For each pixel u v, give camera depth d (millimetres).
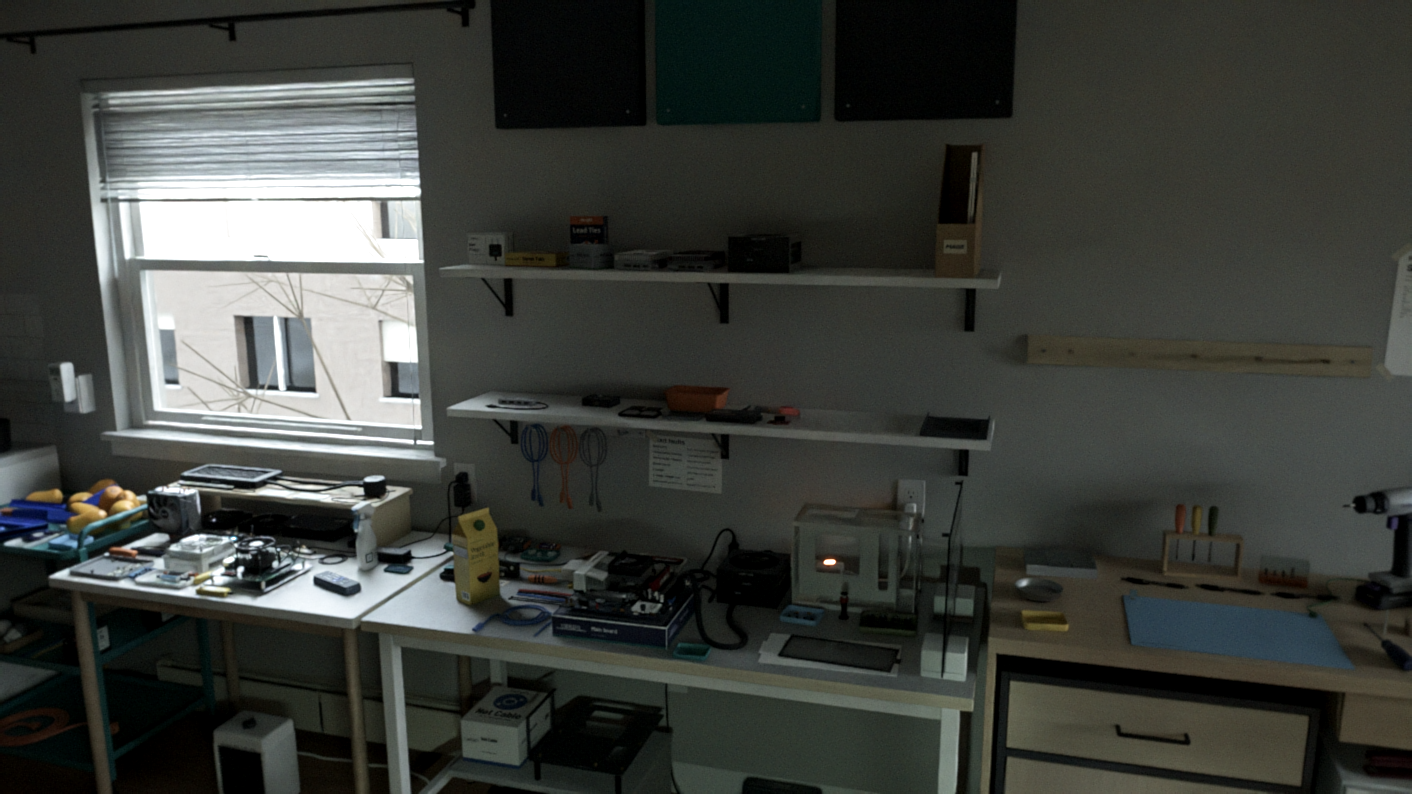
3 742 3103
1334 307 2345
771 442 2789
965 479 2658
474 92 2852
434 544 2961
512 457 3025
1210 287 2412
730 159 2682
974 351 2593
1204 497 2499
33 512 3135
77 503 3131
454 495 3058
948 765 2117
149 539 3008
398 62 2901
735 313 2753
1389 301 2310
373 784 3115
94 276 3349
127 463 3452
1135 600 2296
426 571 2753
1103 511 2573
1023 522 2635
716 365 2794
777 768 2962
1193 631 2132
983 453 2633
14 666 3407
